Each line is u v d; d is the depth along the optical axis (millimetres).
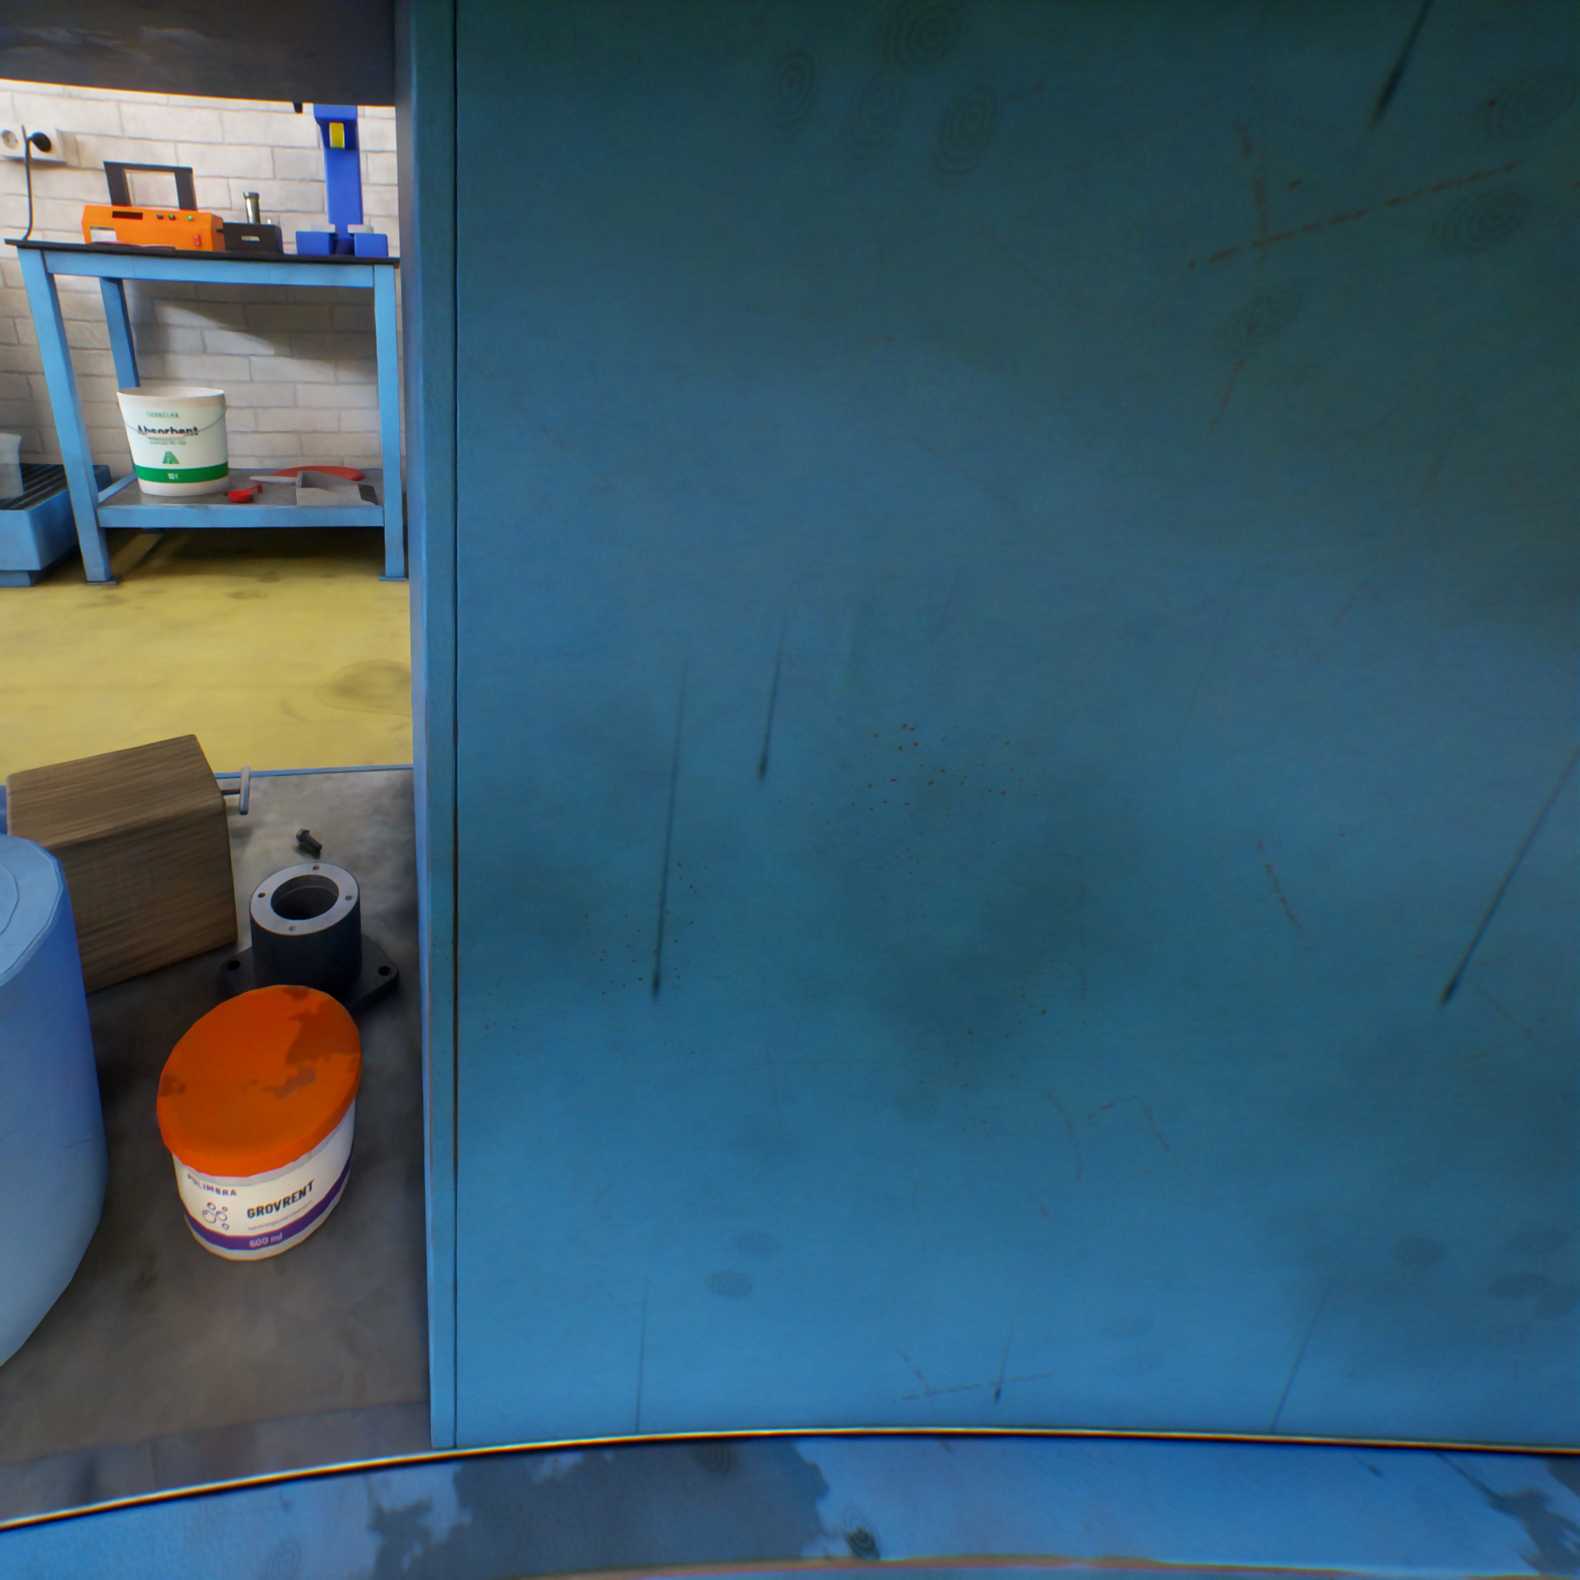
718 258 253
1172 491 290
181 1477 437
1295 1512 445
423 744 327
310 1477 438
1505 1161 409
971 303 263
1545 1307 443
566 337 257
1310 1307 438
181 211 2305
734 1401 445
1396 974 370
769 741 315
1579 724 332
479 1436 441
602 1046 363
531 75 233
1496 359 283
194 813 683
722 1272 414
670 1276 413
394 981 689
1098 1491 444
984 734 319
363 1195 547
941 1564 419
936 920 350
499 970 345
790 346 263
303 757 1409
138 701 1608
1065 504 289
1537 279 275
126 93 2398
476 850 323
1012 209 255
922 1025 369
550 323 255
